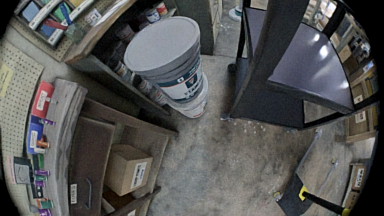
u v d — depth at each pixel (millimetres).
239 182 736
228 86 1021
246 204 646
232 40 1188
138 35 420
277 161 693
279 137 751
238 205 663
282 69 289
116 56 563
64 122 155
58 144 140
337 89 182
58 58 329
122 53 607
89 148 234
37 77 231
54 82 319
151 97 763
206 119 980
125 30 545
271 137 775
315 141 553
